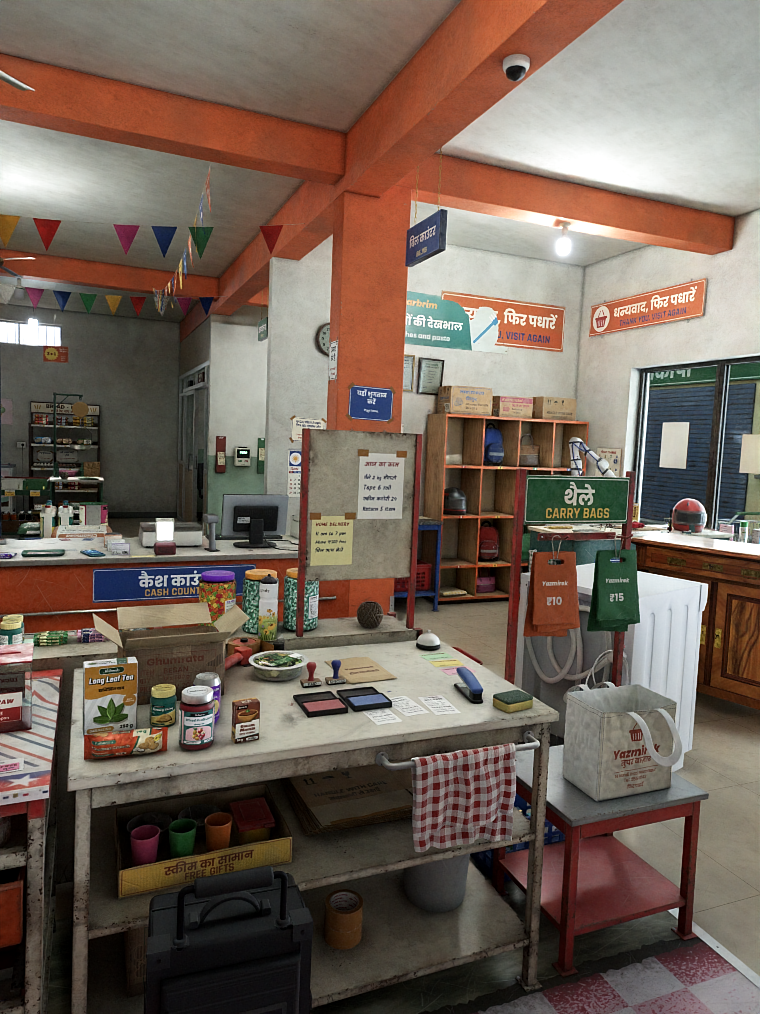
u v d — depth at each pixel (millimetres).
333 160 4239
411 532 2531
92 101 3720
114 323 11490
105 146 4635
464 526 6740
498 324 6815
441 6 3002
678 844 2709
